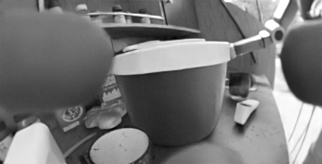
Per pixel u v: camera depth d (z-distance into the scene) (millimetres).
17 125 352
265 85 424
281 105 1537
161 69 161
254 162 156
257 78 530
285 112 1335
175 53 147
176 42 181
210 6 643
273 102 290
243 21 539
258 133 209
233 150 198
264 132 203
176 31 654
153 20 547
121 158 223
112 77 507
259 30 488
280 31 288
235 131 242
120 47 616
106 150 202
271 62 511
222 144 221
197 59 149
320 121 712
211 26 715
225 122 282
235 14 554
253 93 383
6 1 132
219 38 716
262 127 219
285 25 256
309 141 664
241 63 677
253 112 281
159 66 160
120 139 211
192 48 144
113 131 204
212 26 710
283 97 1736
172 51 147
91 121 383
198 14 734
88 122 397
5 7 136
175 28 562
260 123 233
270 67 529
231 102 364
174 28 556
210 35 753
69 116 397
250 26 521
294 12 183
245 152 182
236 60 695
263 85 429
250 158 166
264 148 169
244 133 226
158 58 156
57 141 357
